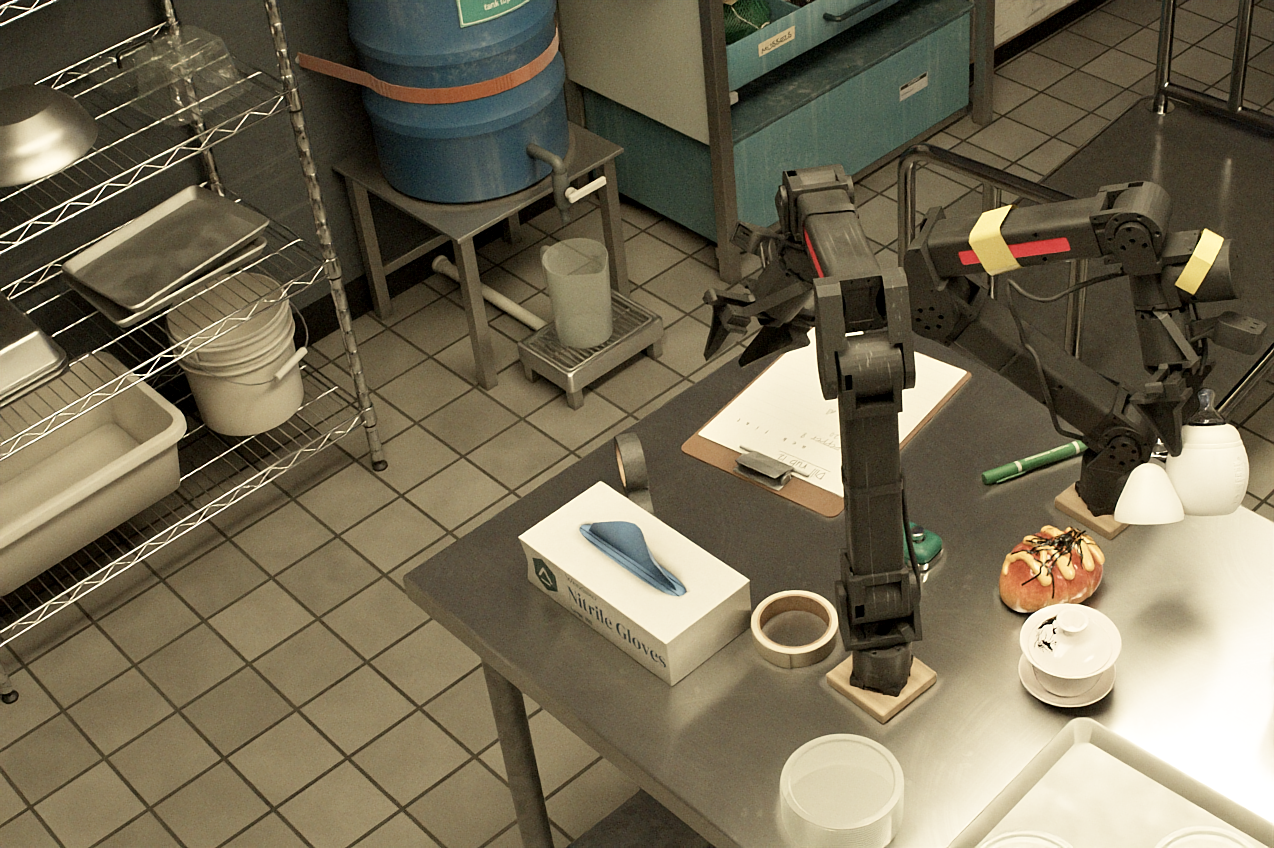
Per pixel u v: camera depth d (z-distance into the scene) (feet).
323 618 10.688
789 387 7.418
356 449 11.877
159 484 10.743
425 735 9.912
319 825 9.478
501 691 7.135
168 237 10.799
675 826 8.286
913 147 9.963
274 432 12.092
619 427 11.811
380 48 10.976
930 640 6.294
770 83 12.954
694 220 13.087
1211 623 6.220
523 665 6.379
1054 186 11.846
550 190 11.721
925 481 6.930
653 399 12.003
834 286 5.400
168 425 10.745
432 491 11.487
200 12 10.970
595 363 11.876
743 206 12.813
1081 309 9.746
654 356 12.306
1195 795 5.603
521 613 6.579
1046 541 6.272
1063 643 5.870
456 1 10.672
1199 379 6.162
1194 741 5.825
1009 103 14.540
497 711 7.230
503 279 13.229
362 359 12.633
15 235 10.745
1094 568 6.286
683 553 6.419
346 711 10.098
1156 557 6.496
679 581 6.329
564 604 6.561
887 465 5.634
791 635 6.376
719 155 12.226
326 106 11.984
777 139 12.746
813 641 6.343
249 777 9.775
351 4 11.034
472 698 10.097
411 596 6.816
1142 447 6.354
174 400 12.173
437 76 10.990
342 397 11.621
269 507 11.505
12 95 9.583
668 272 13.109
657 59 12.256
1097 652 5.857
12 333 9.808
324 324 12.825
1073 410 6.395
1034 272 11.127
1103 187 5.964
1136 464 6.414
